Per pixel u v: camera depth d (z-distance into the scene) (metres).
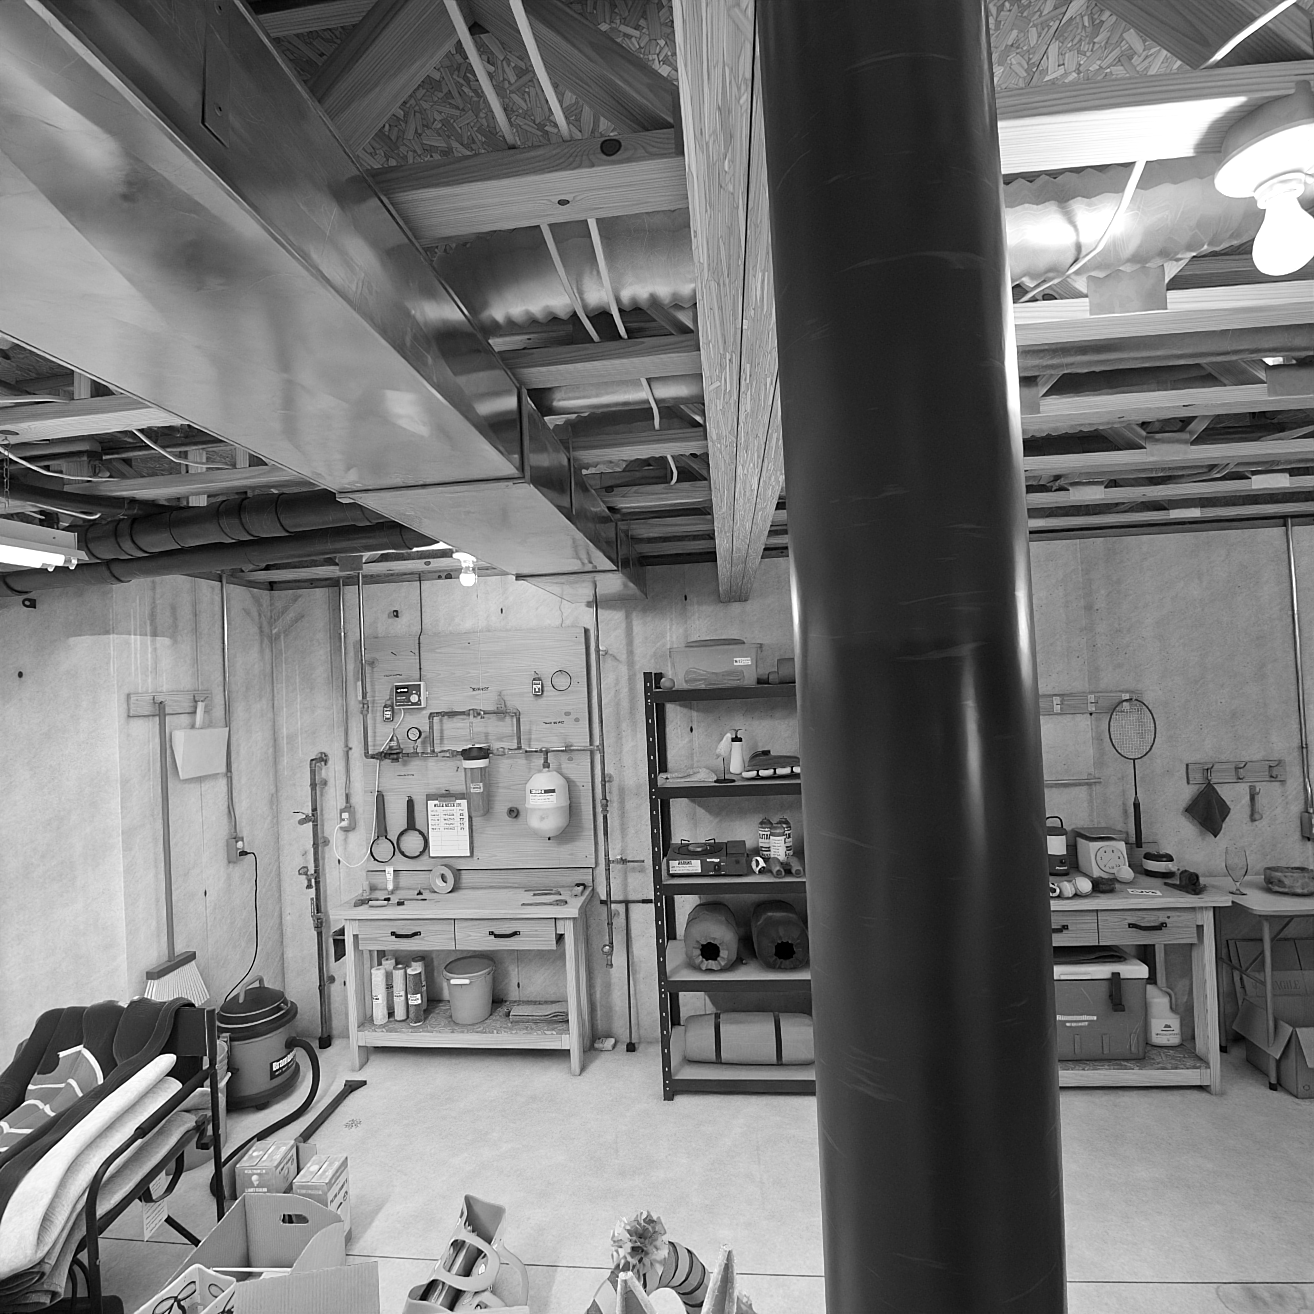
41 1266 1.529
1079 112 0.743
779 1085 2.838
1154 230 1.034
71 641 2.691
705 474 2.248
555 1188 2.398
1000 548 0.186
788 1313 1.871
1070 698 3.178
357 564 3.396
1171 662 3.151
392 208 0.790
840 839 0.196
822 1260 2.041
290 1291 1.396
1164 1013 2.854
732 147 0.464
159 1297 1.592
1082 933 2.747
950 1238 0.179
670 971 2.980
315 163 0.631
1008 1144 0.179
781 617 3.342
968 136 0.188
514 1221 2.253
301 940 3.564
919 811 0.183
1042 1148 0.183
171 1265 2.110
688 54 0.391
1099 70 1.101
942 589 0.182
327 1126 2.798
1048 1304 0.182
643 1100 2.891
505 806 3.426
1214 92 0.728
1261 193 0.762
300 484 1.947
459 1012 3.210
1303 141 0.720
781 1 0.206
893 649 0.186
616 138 0.797
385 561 3.620
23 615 2.716
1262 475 2.519
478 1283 1.759
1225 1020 3.093
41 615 2.708
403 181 0.824
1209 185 1.015
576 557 2.114
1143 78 0.737
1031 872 0.186
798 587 0.211
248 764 3.395
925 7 0.187
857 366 0.190
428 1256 2.121
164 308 0.658
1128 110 0.740
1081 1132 2.536
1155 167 1.017
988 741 0.182
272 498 1.900
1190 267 1.644
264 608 3.575
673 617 3.397
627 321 1.787
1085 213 1.029
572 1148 2.607
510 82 1.083
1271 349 1.416
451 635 3.474
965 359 0.185
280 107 0.581
